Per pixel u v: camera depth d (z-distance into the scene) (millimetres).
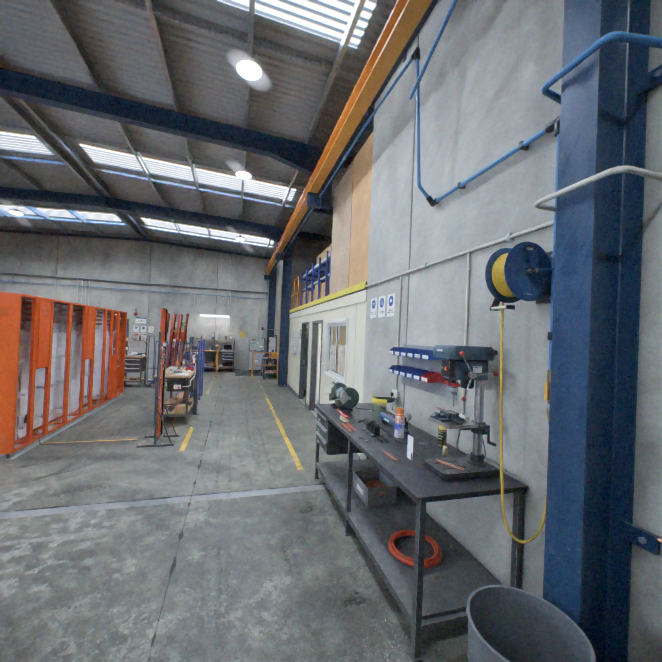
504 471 2169
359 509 2978
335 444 3618
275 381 11985
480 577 2184
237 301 14998
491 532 2253
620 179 1553
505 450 2168
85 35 4377
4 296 4200
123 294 13742
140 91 5315
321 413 3838
